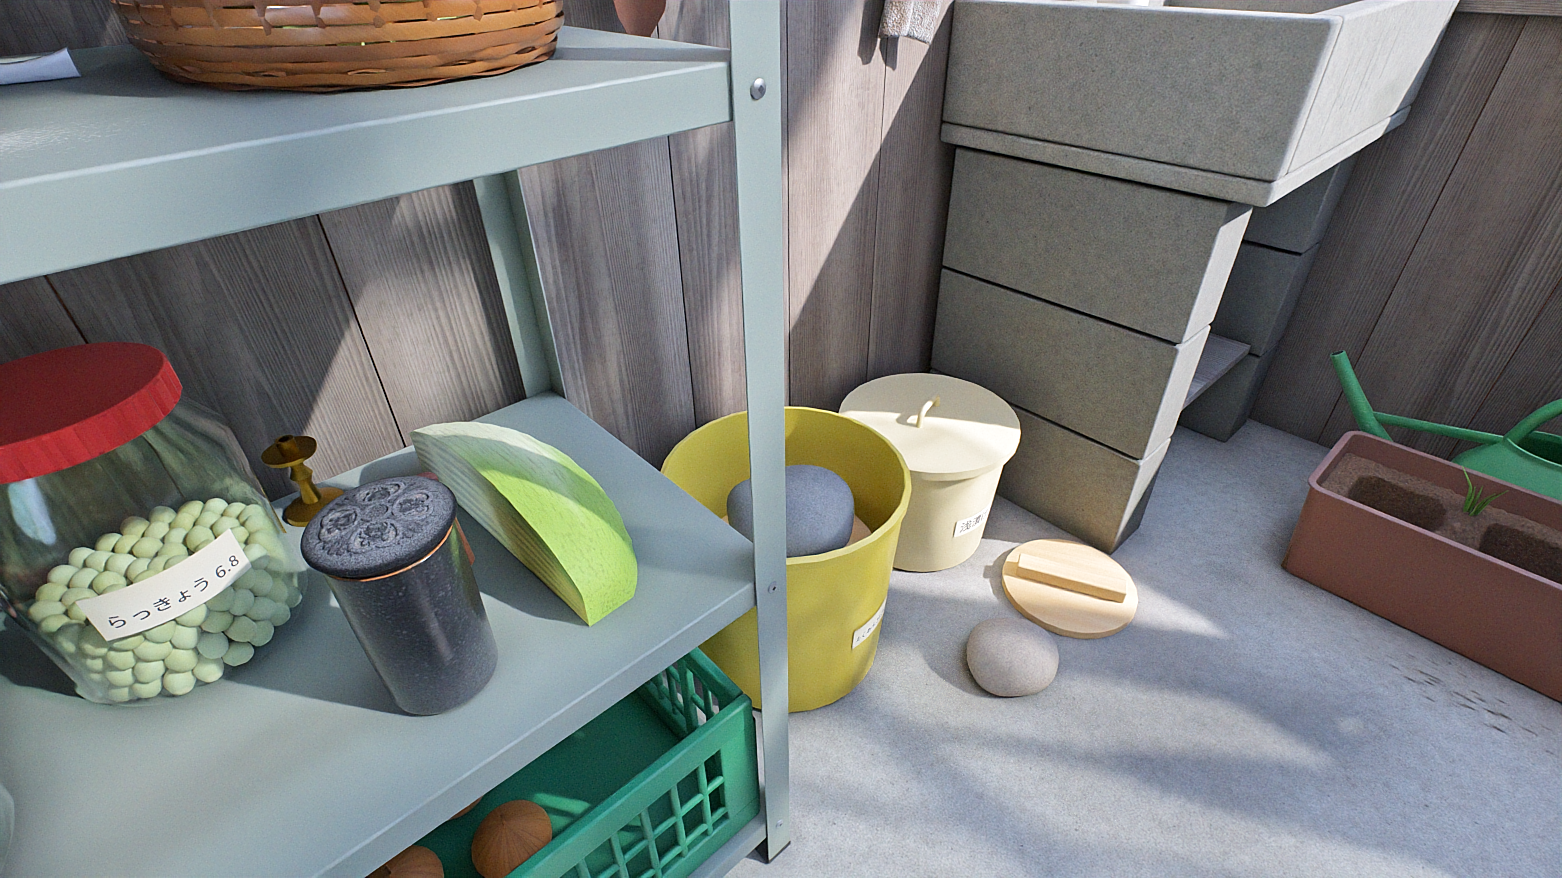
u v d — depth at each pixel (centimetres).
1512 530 103.5
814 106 93.1
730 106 37.3
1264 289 127.7
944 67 106.5
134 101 31.5
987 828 84.7
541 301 74.0
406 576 41.1
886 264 116.7
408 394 73.4
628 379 91.4
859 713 97.3
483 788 46.1
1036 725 95.2
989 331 119.7
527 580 57.7
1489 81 106.6
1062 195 101.4
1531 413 106.9
